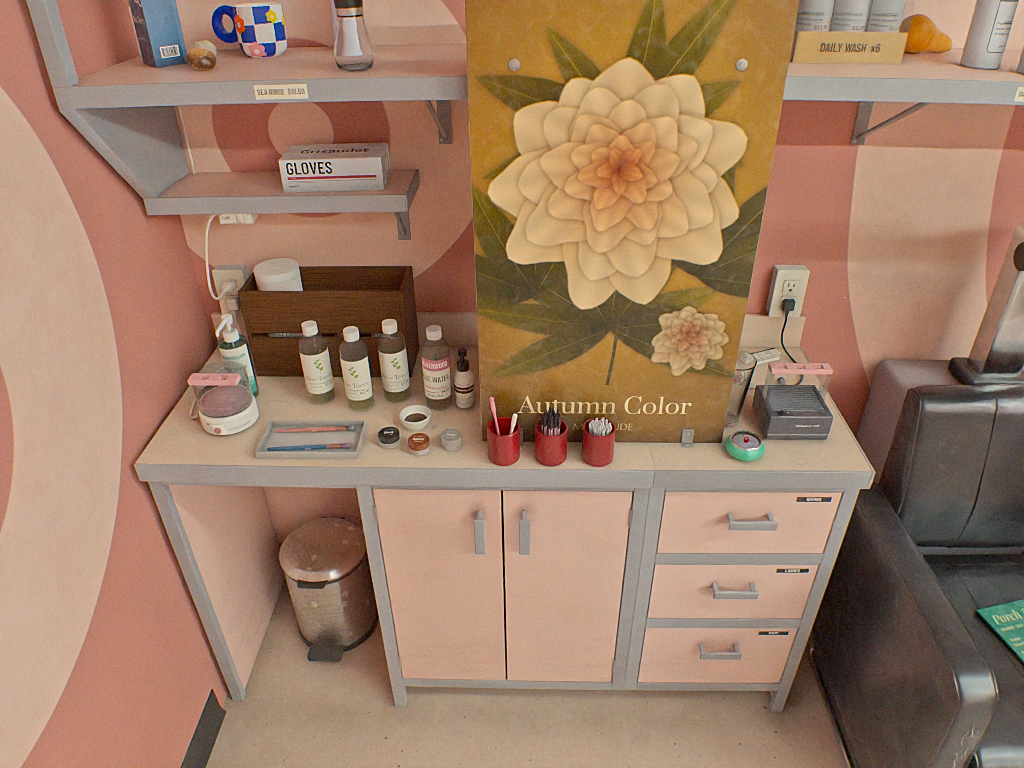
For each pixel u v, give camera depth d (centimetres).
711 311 126.7
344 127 149.9
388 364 150.1
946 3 133.0
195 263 167.9
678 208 116.7
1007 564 175.6
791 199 155.2
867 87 109.3
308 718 181.3
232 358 150.4
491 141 111.9
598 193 115.8
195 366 169.8
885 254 161.3
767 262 163.4
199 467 138.8
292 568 183.5
